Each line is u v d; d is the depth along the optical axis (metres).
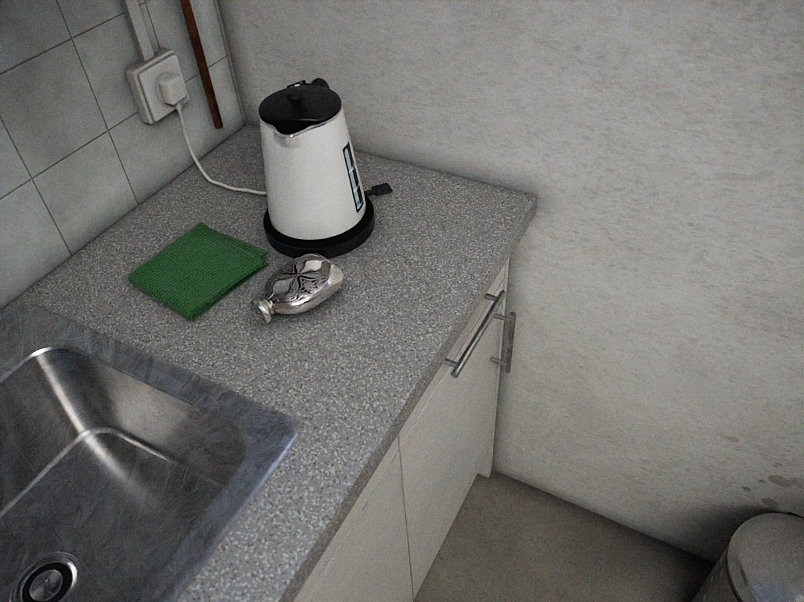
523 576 1.555
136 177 1.133
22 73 0.900
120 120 1.068
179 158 1.209
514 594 1.526
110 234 1.093
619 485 1.538
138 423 0.954
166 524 0.896
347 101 1.189
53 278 1.019
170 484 0.941
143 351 0.898
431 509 1.277
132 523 0.900
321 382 0.844
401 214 1.093
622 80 0.925
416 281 0.973
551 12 0.912
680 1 0.825
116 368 0.878
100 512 0.914
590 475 1.568
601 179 1.043
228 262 1.007
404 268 0.995
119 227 1.106
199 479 0.944
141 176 1.142
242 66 1.258
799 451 1.206
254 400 0.828
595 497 1.616
